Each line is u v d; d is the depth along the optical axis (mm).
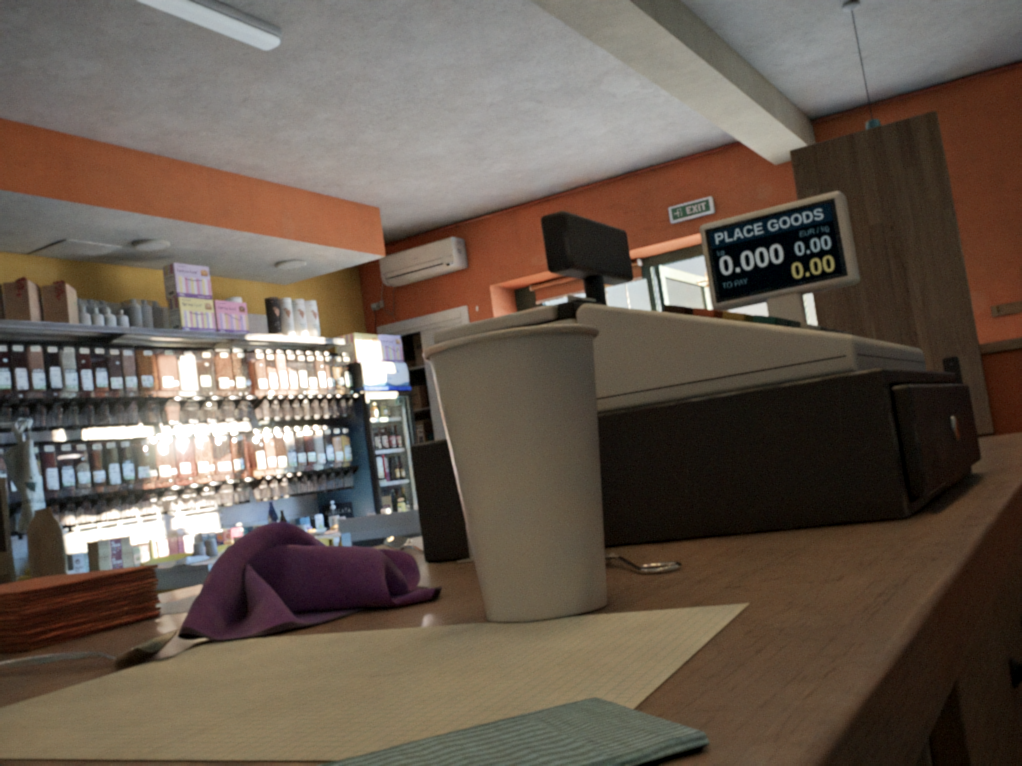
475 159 6804
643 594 513
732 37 5314
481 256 8327
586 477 483
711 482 753
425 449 885
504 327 880
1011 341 2819
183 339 6605
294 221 6789
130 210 5606
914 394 707
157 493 6123
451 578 728
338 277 8723
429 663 403
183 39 4453
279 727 325
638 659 354
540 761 236
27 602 637
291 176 6604
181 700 395
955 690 481
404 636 482
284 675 420
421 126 6015
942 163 2905
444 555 874
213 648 530
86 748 331
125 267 6778
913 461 696
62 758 321
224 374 6653
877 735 277
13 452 5085
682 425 765
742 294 1721
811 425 716
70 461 5997
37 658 530
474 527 487
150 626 683
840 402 705
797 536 679
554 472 473
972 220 6439
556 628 444
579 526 477
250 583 595
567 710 280
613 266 1171
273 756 289
